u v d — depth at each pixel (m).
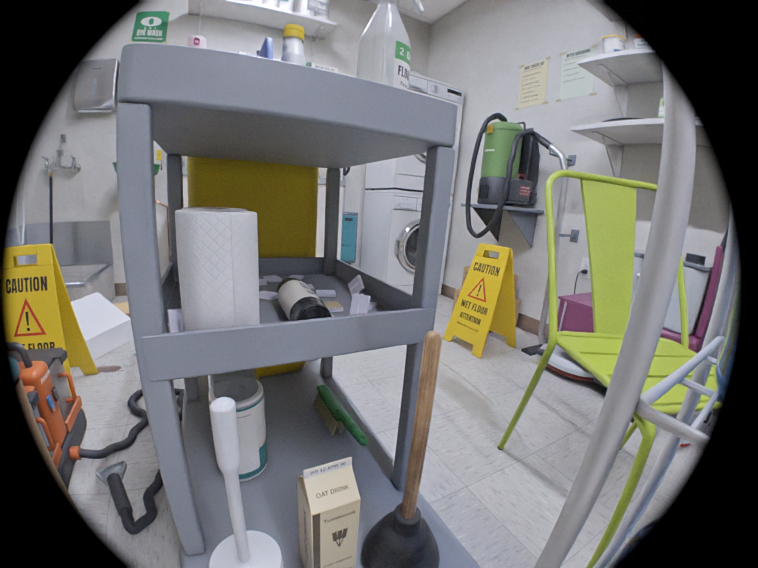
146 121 0.311
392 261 2.538
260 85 0.350
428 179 0.510
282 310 0.649
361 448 0.776
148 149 0.320
